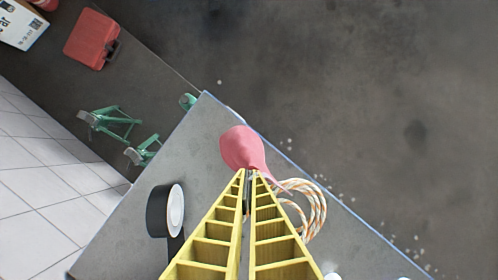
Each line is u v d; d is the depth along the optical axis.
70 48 1.194
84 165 1.081
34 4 1.273
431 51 1.555
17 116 1.035
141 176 0.599
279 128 1.504
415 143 1.529
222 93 1.501
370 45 1.543
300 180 0.600
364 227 0.612
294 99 1.514
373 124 1.525
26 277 0.525
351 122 1.521
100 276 0.586
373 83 1.535
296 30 1.531
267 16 1.528
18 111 1.075
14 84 1.255
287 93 1.514
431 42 1.558
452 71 1.555
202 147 0.606
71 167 0.996
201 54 1.505
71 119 1.258
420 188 1.520
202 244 0.072
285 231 0.081
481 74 1.561
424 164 1.526
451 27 1.566
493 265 1.517
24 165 0.813
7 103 1.067
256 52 1.517
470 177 1.533
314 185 0.602
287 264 0.061
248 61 1.514
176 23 1.507
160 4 1.509
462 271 1.509
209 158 0.606
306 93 1.518
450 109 1.545
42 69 1.262
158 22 1.504
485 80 1.560
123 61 1.278
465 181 1.531
